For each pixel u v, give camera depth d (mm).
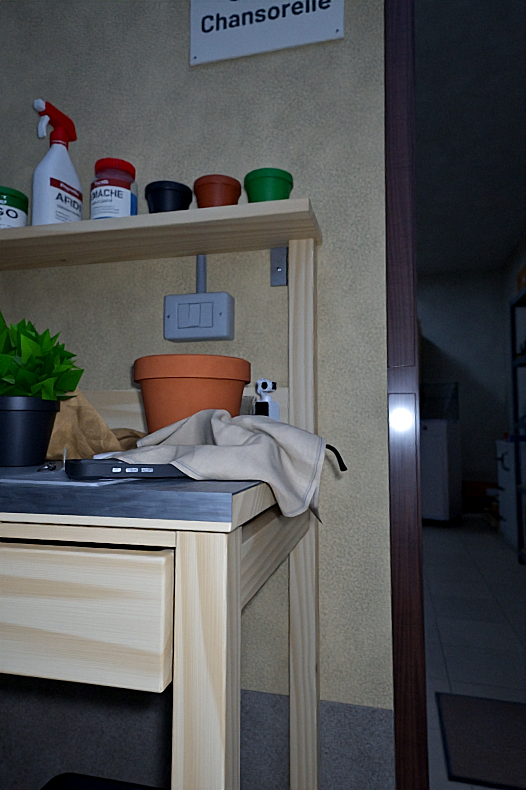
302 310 903
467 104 3094
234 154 1005
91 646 430
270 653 923
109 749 979
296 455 536
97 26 1100
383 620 880
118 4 1091
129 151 1062
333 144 958
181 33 1051
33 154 1119
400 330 984
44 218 951
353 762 872
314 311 906
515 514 3814
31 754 1017
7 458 660
